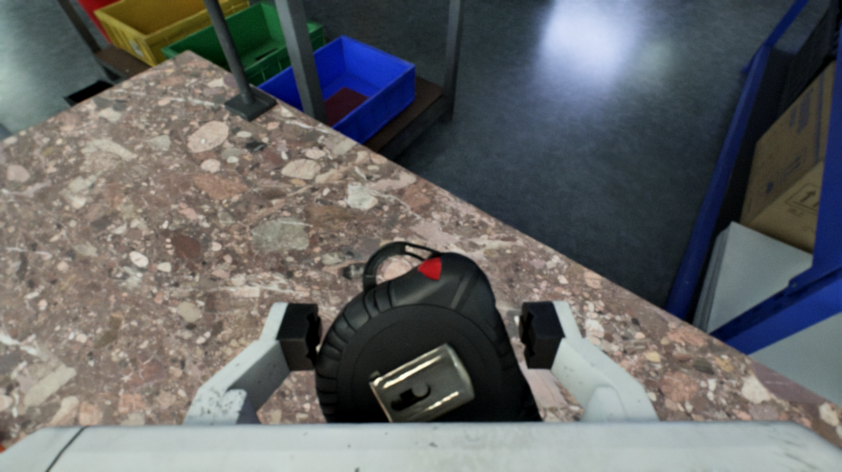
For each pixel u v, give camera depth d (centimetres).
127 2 172.0
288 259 48.2
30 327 42.5
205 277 46.5
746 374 41.3
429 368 12.2
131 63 172.4
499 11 237.1
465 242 50.3
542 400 39.3
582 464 8.7
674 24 232.6
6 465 8.6
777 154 125.6
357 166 57.8
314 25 162.2
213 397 10.7
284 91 146.5
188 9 193.7
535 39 218.9
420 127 153.9
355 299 13.6
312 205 53.3
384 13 232.4
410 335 12.6
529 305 13.5
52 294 44.8
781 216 113.5
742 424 9.5
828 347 94.4
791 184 106.9
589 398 12.1
